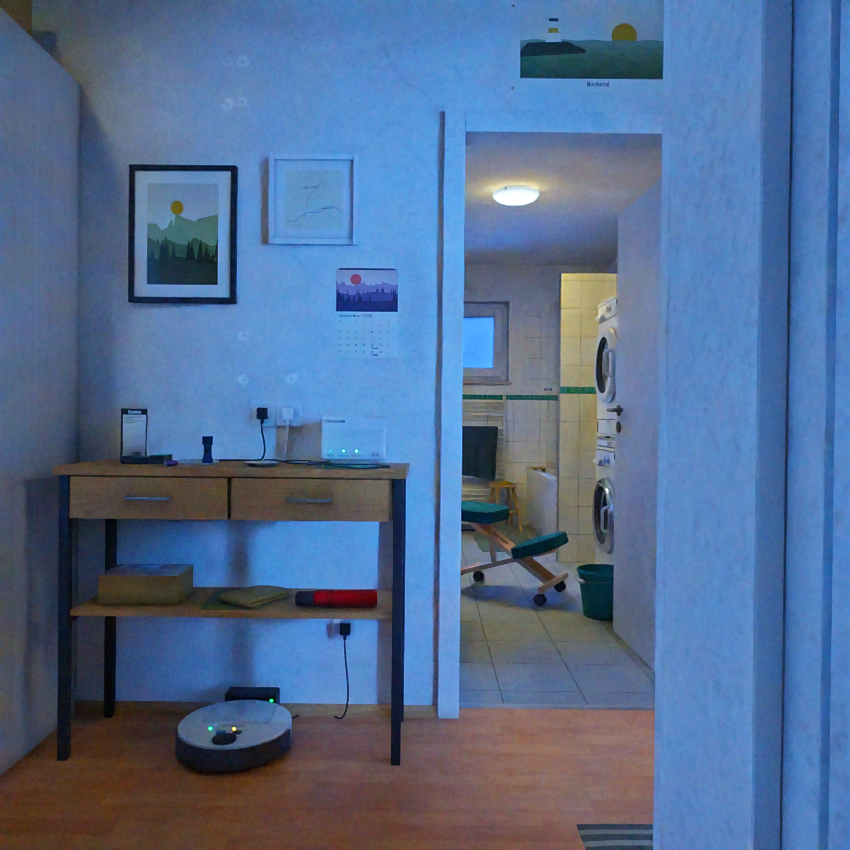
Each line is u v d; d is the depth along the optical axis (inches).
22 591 81.86
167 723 91.67
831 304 10.37
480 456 264.04
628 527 125.35
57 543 89.53
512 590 165.48
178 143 94.50
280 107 94.37
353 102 94.30
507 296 268.79
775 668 11.39
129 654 94.99
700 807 13.57
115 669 94.24
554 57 94.03
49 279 86.95
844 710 8.80
